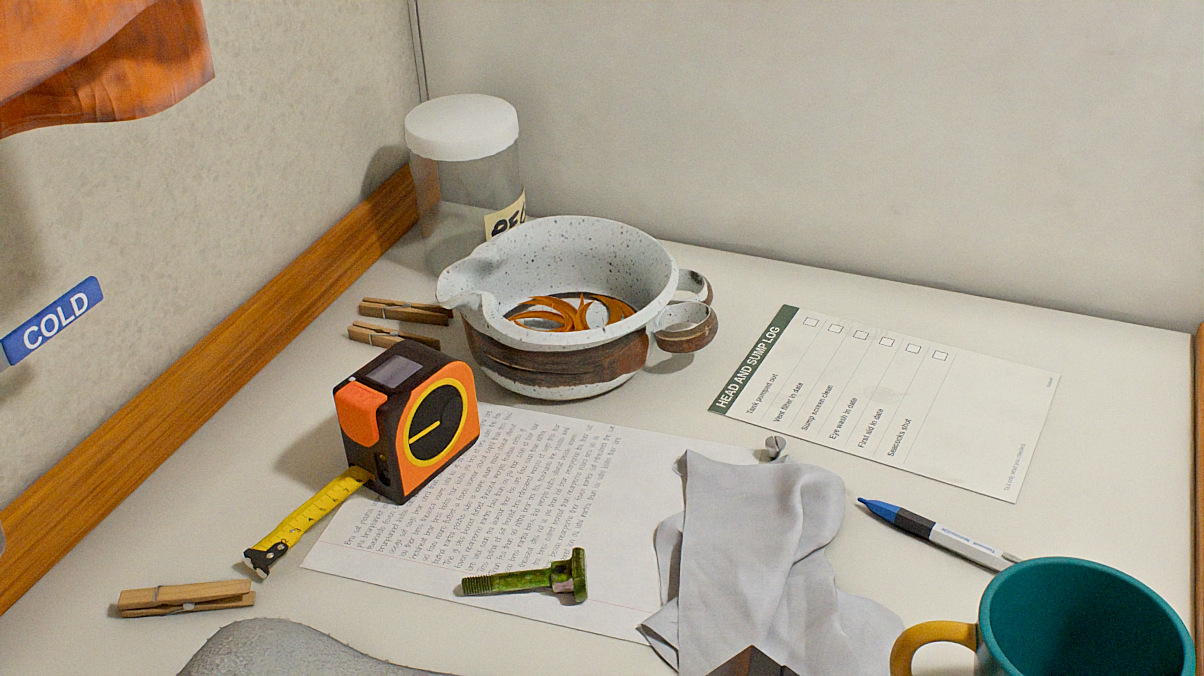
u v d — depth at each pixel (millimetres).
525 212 911
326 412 778
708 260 918
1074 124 771
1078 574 525
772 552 629
